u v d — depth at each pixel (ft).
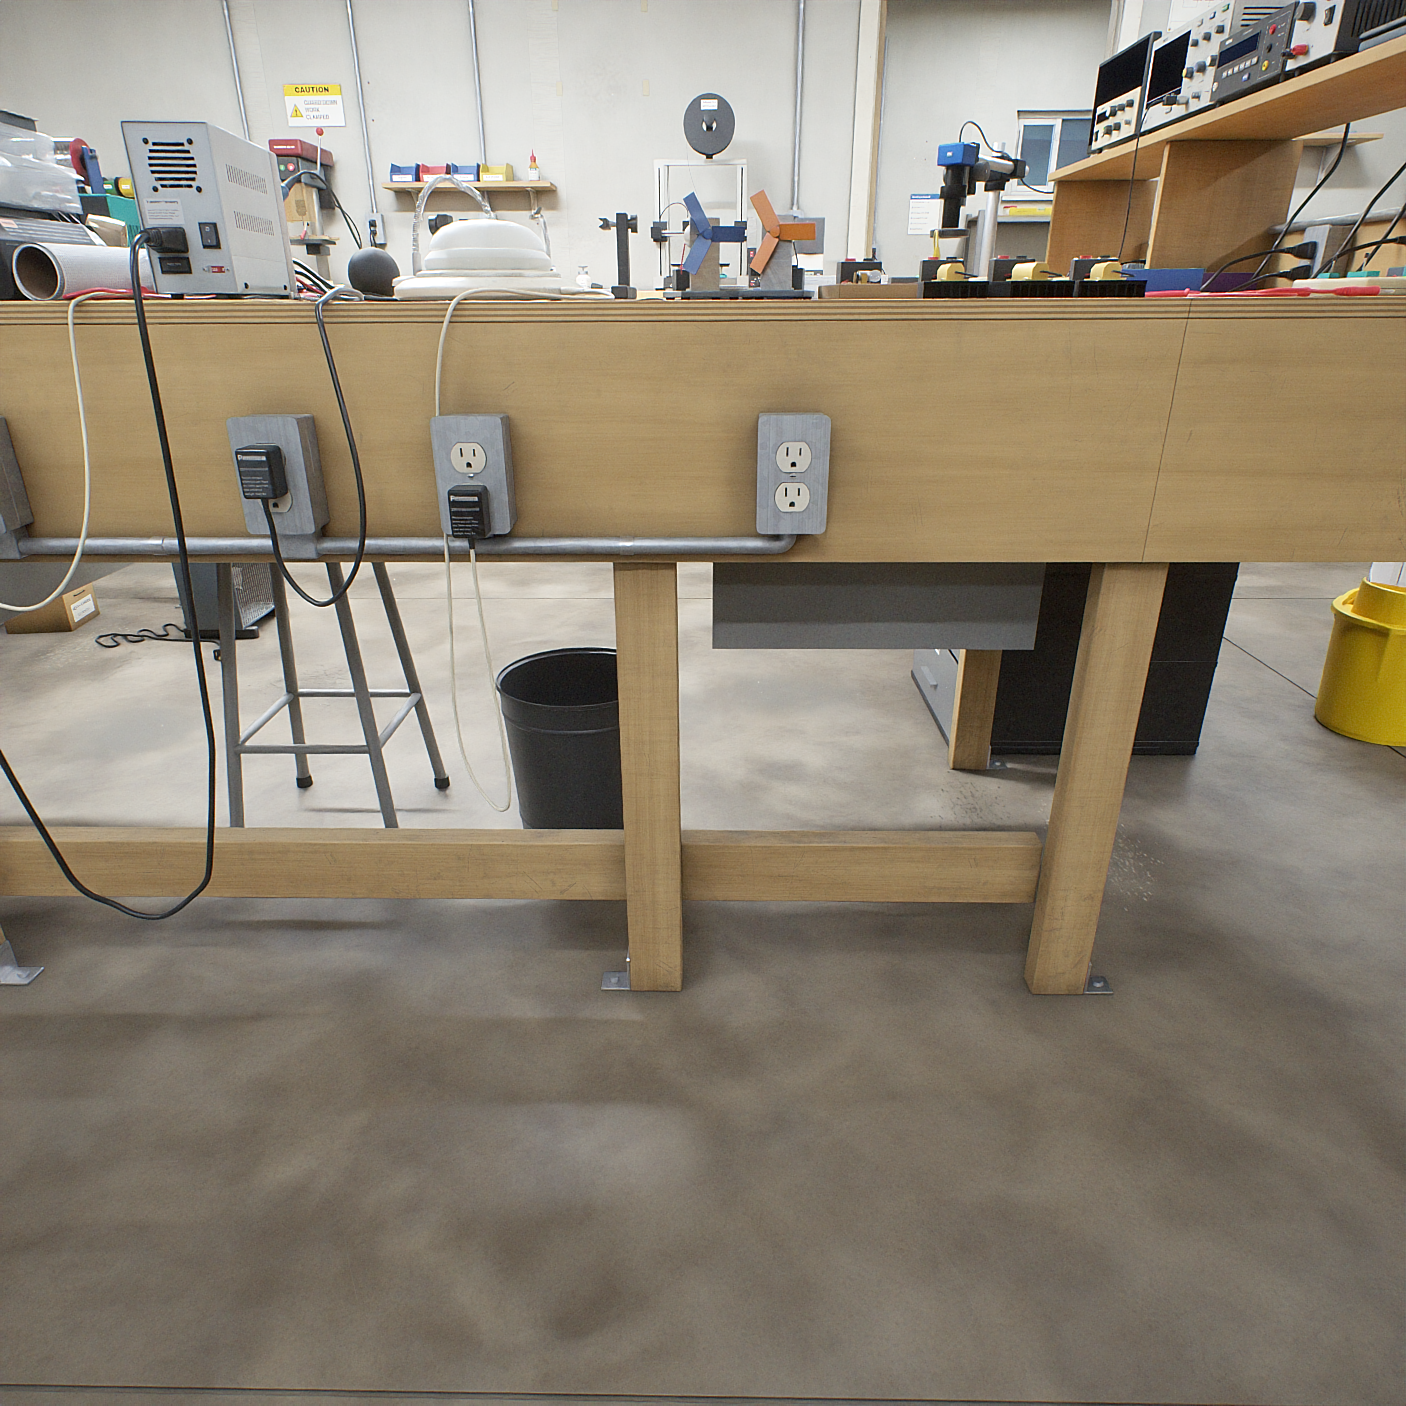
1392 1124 3.454
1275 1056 3.767
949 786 5.879
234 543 3.234
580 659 5.400
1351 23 4.156
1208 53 5.349
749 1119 3.490
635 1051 3.811
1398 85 4.413
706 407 3.089
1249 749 6.340
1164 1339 2.744
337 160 12.966
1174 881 4.905
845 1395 2.608
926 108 19.901
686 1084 3.648
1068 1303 2.844
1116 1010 4.016
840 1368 2.674
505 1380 2.649
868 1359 2.696
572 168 12.951
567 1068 3.728
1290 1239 3.034
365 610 9.326
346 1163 3.321
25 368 3.080
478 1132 3.442
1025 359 3.011
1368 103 4.815
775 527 3.084
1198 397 3.047
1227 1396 2.600
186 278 3.041
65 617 8.707
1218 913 4.647
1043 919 3.958
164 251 3.001
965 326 2.976
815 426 2.954
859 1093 3.602
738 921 4.608
